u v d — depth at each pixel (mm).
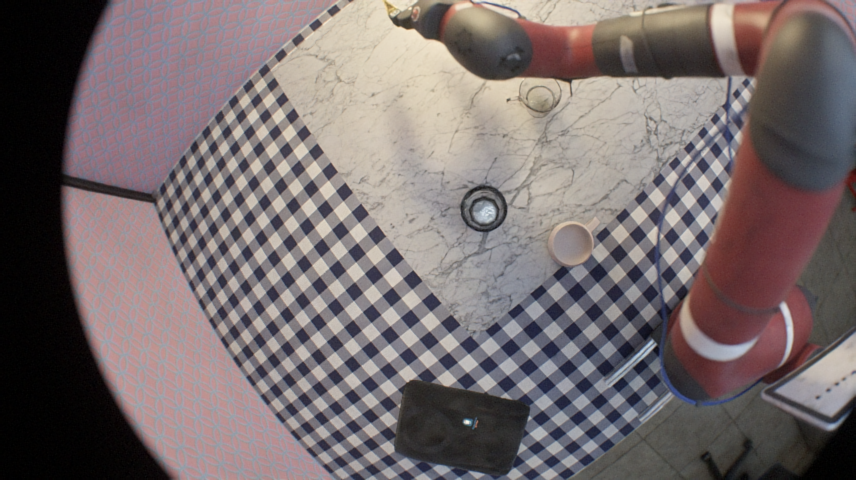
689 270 787
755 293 262
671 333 417
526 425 750
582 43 510
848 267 1519
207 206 820
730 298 284
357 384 766
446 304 787
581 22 862
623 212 806
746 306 274
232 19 656
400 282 794
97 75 407
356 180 821
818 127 174
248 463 536
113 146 569
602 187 812
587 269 793
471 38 465
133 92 538
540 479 729
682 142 823
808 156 186
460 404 731
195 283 795
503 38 454
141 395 401
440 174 820
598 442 740
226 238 809
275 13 752
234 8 635
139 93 558
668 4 400
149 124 649
